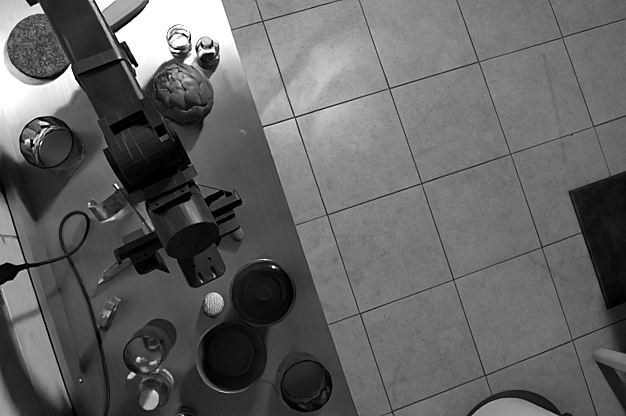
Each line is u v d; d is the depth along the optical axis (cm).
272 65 207.0
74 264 105.9
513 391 208.7
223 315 108.6
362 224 206.9
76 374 99.5
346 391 110.4
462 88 215.2
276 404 108.6
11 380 77.1
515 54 218.8
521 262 213.2
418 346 206.3
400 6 214.4
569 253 215.8
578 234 217.0
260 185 111.1
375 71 211.5
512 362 210.2
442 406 205.9
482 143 214.6
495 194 213.8
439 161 212.1
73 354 101.5
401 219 208.8
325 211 205.8
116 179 107.9
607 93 222.4
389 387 204.1
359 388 202.7
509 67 218.1
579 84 221.3
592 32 223.5
